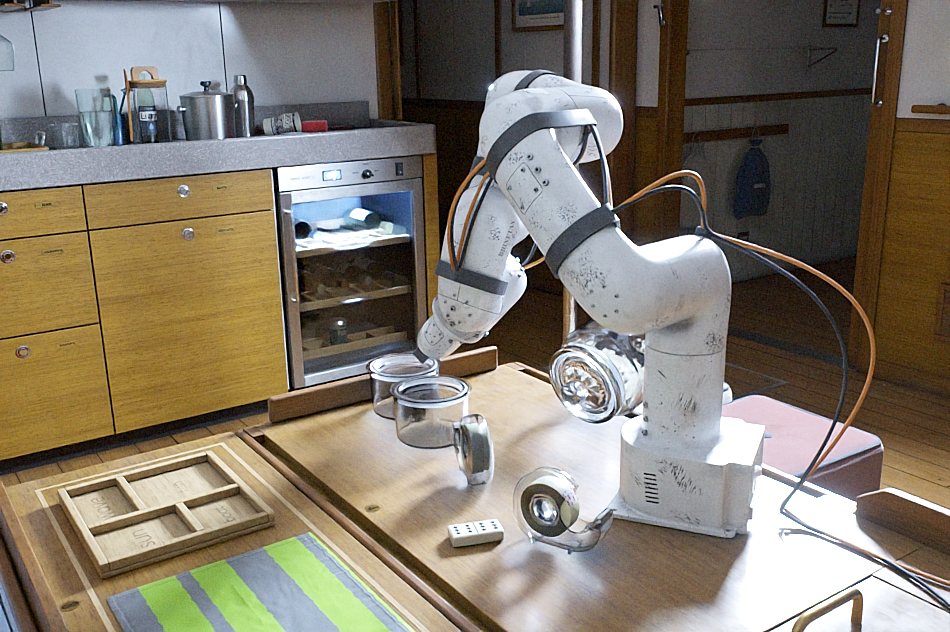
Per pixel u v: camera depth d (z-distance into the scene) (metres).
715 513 0.903
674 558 0.870
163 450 1.137
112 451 2.922
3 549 0.915
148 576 0.860
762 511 0.955
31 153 2.548
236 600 0.816
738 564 0.857
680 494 0.913
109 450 2.931
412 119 5.587
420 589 0.829
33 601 0.793
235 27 3.278
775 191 4.916
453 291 1.053
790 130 4.879
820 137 5.036
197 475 1.052
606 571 0.850
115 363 2.819
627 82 4.158
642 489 0.935
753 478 0.908
